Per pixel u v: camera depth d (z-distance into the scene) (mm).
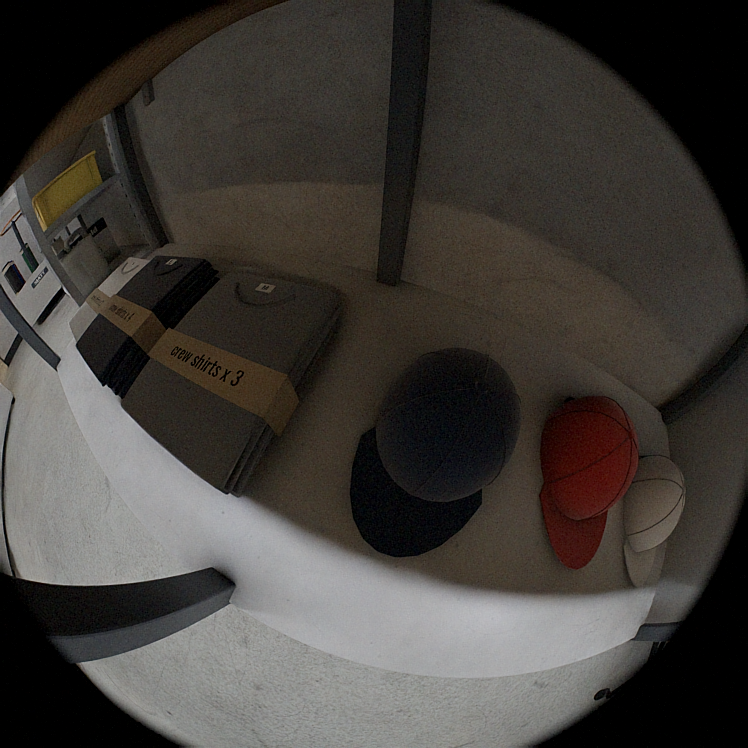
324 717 139
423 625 177
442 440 199
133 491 235
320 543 231
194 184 416
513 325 404
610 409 205
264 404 244
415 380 238
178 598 110
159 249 600
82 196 278
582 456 207
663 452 246
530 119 135
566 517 224
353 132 259
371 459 276
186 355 276
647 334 252
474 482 207
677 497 112
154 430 222
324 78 173
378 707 162
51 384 489
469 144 216
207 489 253
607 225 188
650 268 172
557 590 173
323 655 241
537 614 160
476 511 247
